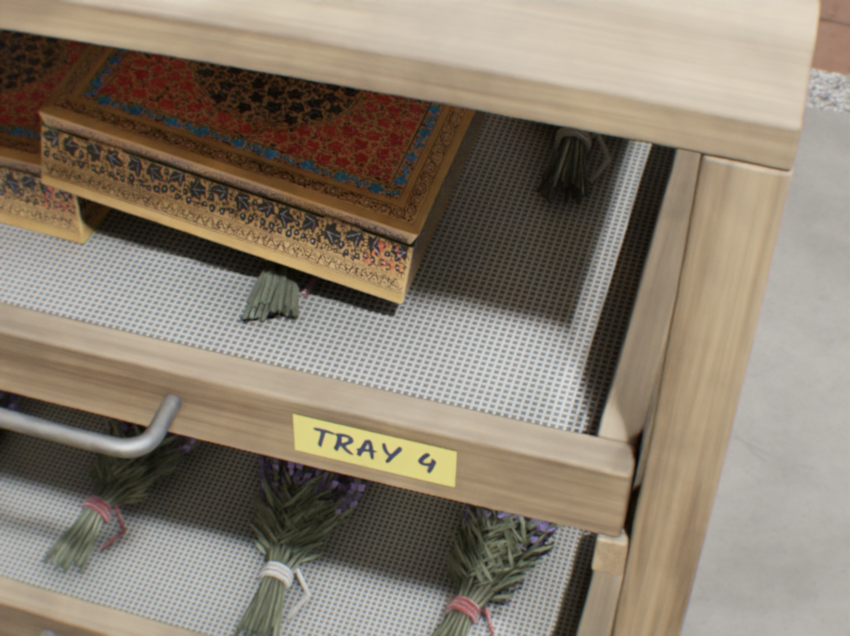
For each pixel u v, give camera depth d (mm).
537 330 694
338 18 497
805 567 2050
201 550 872
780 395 2293
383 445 617
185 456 908
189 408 638
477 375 672
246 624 820
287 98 684
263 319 686
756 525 2105
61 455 922
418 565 867
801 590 2021
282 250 674
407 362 677
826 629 1973
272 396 617
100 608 800
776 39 494
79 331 641
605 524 611
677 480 579
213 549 872
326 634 831
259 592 835
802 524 2107
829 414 2265
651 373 630
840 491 2152
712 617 1988
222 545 875
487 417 610
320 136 670
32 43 777
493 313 702
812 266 2516
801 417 2260
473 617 823
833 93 2897
